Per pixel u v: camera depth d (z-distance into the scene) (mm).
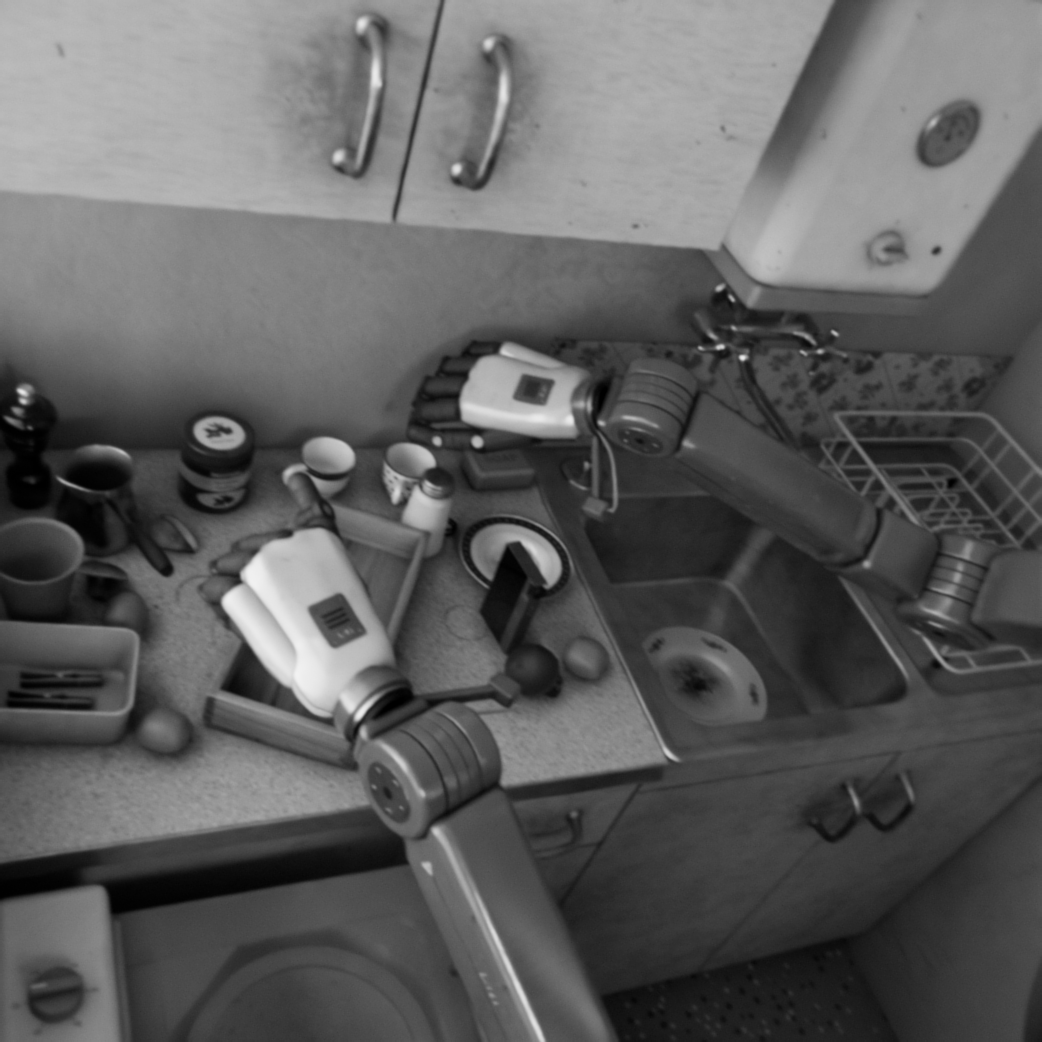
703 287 1374
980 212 1159
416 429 1239
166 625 1111
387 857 1195
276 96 748
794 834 1499
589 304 1336
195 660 1091
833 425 1664
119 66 702
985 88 1036
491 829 777
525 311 1312
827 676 1497
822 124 1036
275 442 1342
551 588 1277
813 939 1932
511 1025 764
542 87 805
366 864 1192
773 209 1104
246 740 1043
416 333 1285
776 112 886
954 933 1848
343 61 745
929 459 1754
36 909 890
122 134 734
